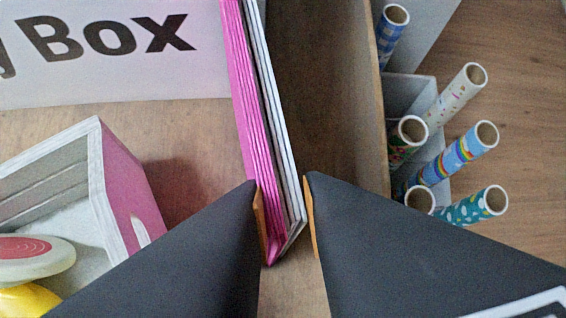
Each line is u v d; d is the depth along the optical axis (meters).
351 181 0.318
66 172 0.245
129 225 0.192
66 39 0.232
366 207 0.085
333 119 0.334
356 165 0.323
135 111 0.326
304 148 0.325
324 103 0.337
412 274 0.051
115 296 0.055
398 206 0.082
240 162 0.318
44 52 0.242
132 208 0.216
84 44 0.241
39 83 0.282
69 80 0.284
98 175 0.185
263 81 0.146
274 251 0.152
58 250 0.240
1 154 0.307
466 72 0.543
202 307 0.052
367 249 0.063
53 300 0.233
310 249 0.301
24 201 0.248
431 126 0.696
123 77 0.289
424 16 0.737
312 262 0.298
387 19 0.562
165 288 0.057
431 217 0.073
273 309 0.286
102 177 0.183
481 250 0.054
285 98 0.337
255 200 0.108
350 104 0.339
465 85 0.550
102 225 0.170
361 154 0.326
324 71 0.347
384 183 0.319
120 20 0.222
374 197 0.091
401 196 0.501
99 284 0.060
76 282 0.272
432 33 0.791
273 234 0.121
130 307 0.051
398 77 0.855
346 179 0.319
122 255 0.167
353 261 0.060
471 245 0.056
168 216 0.302
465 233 0.062
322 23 0.362
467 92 0.560
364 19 0.367
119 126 0.322
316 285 0.293
